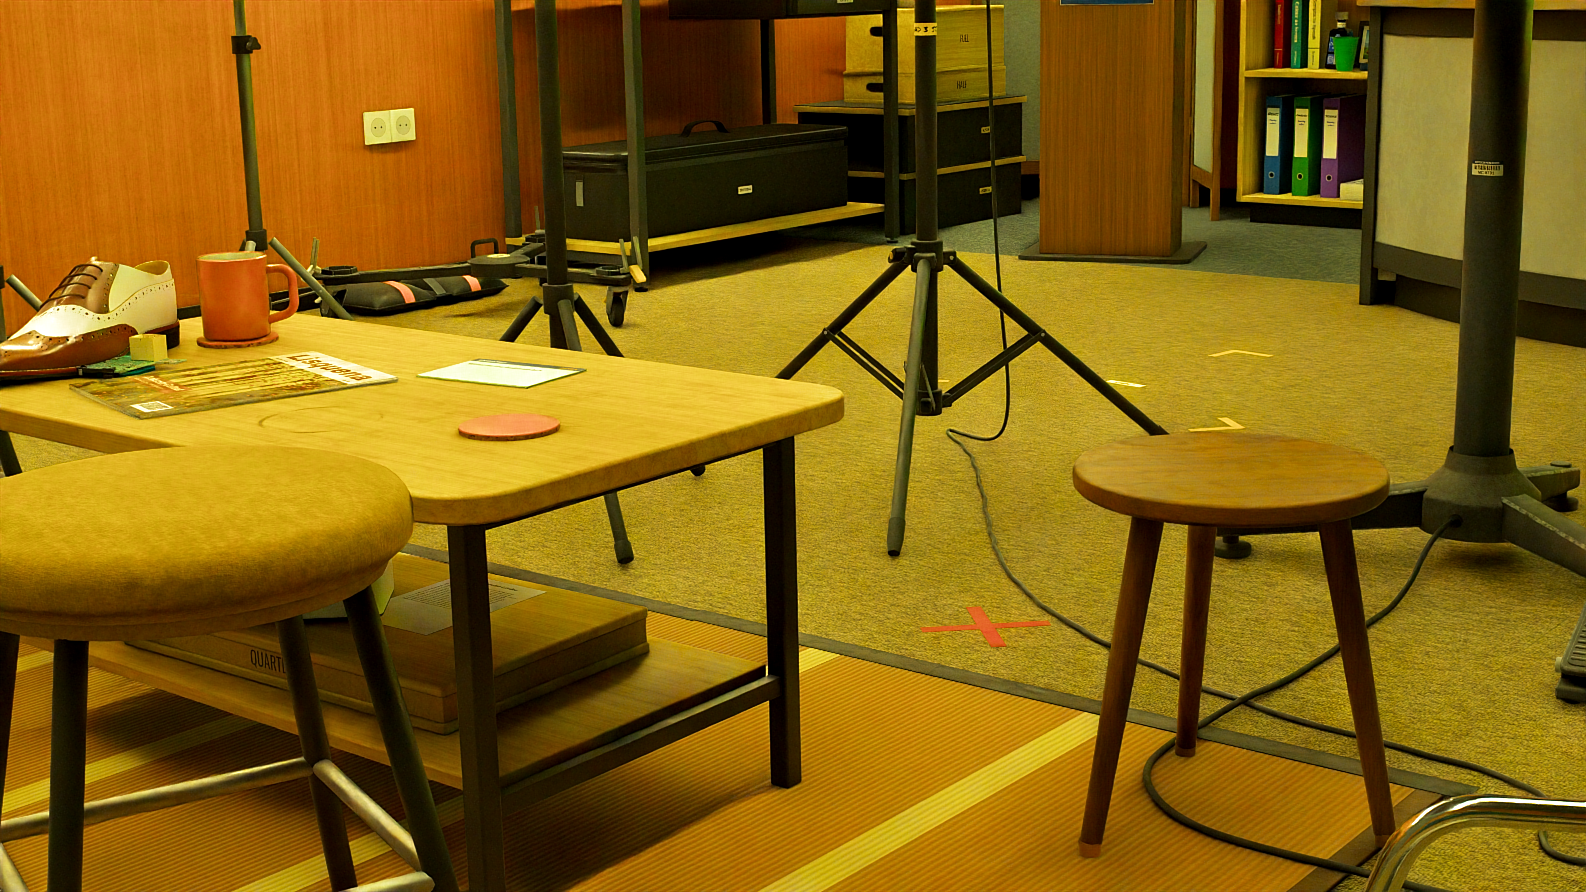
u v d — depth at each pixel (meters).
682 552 3.091
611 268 5.037
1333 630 2.672
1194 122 7.122
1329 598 2.805
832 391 2.106
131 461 1.508
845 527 3.210
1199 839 2.036
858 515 3.278
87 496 1.407
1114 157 5.913
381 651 1.430
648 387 2.145
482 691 1.813
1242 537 3.108
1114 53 5.849
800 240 6.550
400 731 1.437
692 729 2.053
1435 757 2.230
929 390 3.352
